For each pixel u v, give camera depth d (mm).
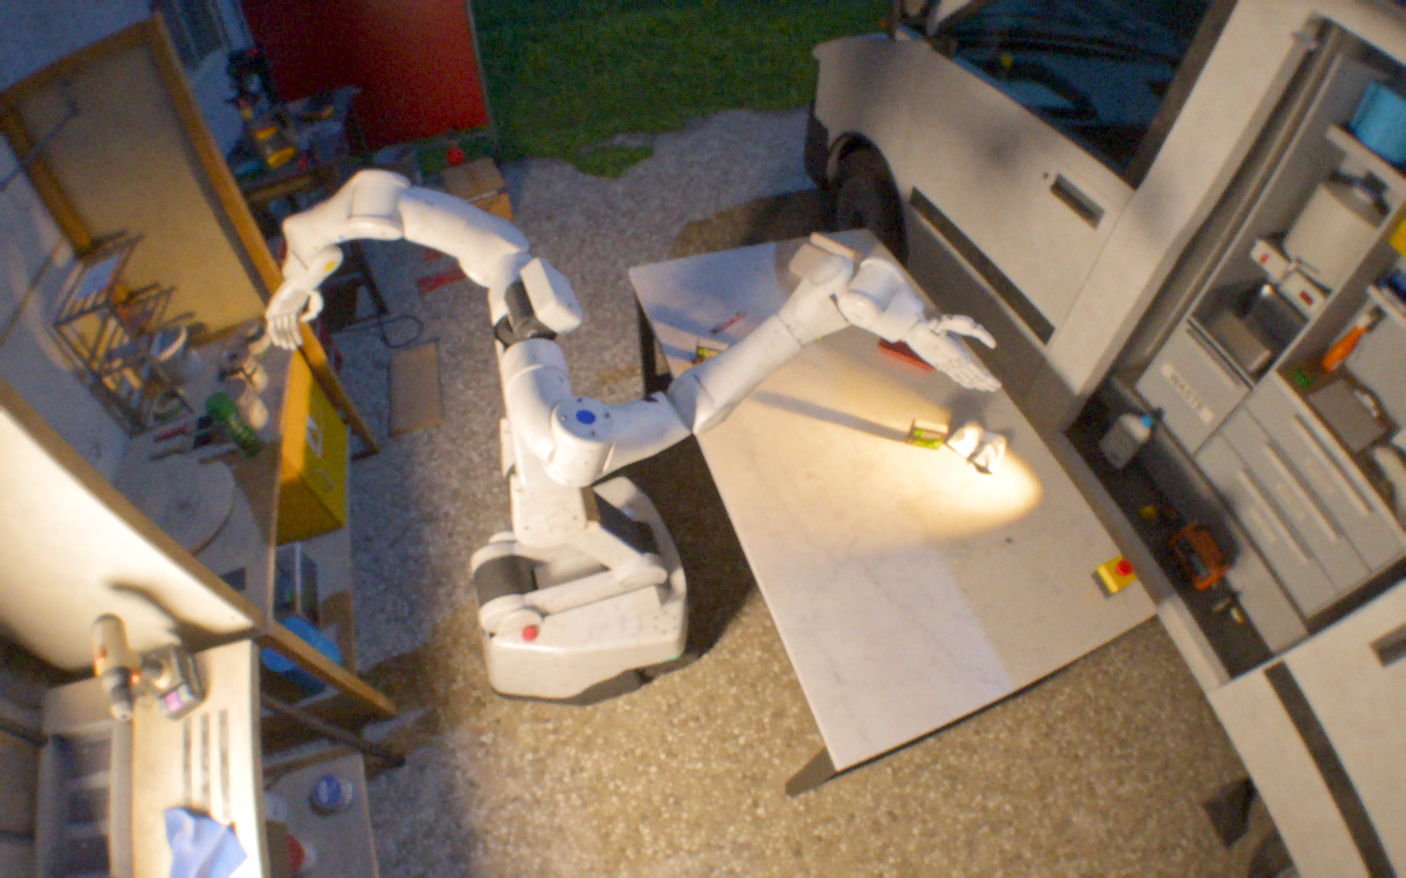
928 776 1701
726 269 1918
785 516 1392
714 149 3872
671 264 1928
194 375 1578
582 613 1604
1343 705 981
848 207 2922
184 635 1052
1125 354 1874
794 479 1452
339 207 864
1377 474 1140
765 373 1029
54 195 1111
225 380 1571
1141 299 1471
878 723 1122
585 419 859
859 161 2622
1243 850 1471
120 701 717
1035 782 1674
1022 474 1475
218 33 2426
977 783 1682
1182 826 1548
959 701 1144
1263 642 1506
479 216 980
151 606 945
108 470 1312
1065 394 1836
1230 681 1348
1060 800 1636
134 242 1289
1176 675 1856
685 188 3554
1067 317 1732
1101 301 1582
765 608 2024
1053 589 1288
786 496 1424
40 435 613
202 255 1498
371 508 2207
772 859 1567
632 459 957
